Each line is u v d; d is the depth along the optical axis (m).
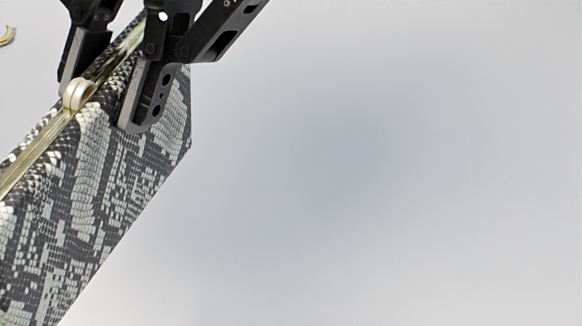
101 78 0.576
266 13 0.970
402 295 0.848
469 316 0.839
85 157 0.561
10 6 0.978
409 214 0.879
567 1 0.974
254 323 0.839
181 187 0.893
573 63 0.944
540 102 0.926
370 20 0.966
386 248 0.866
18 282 0.532
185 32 0.576
